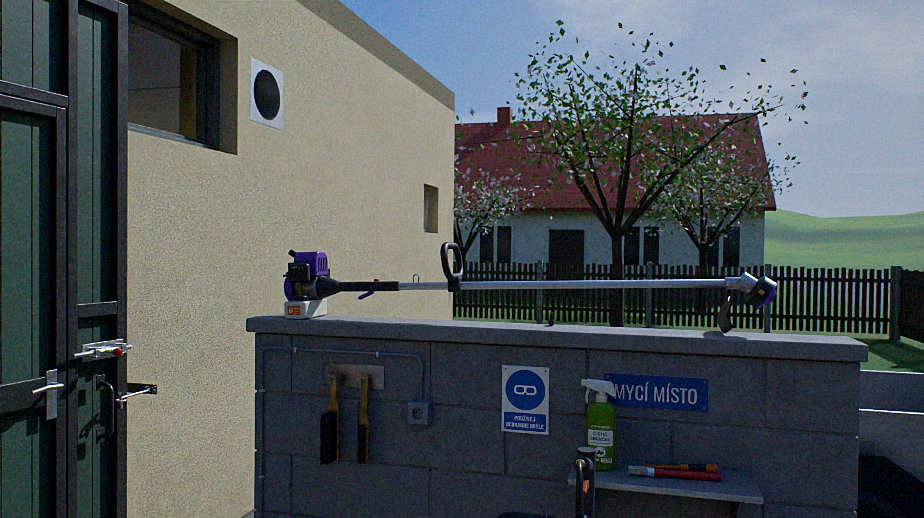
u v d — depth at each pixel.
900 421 3.029
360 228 5.426
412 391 2.222
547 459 2.108
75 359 2.447
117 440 2.631
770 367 1.939
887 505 2.881
